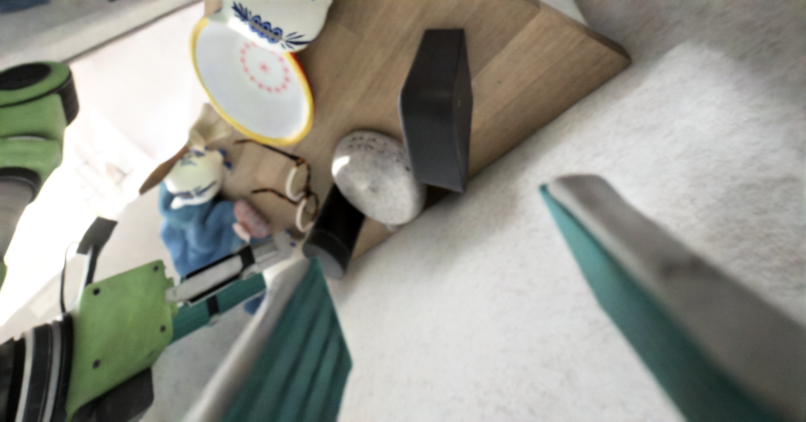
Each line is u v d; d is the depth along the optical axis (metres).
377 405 0.289
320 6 0.300
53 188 4.731
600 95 0.262
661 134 0.196
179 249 0.795
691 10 0.229
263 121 0.459
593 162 0.230
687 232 0.156
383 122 0.394
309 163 0.504
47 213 4.498
